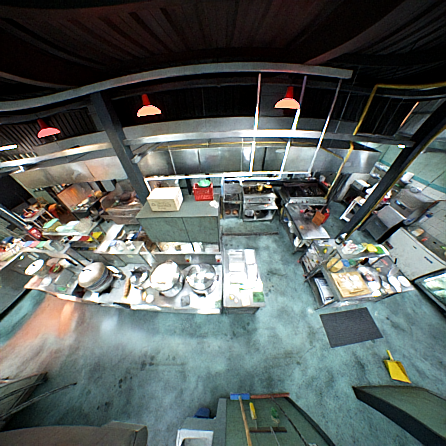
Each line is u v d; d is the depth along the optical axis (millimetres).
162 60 1172
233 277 2097
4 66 559
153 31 786
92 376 1695
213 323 2322
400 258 2681
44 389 1581
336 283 1904
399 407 1125
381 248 1811
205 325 2302
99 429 83
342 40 518
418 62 1072
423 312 2038
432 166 2404
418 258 2319
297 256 3256
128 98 2810
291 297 2573
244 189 4053
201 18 703
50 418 1421
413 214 2567
